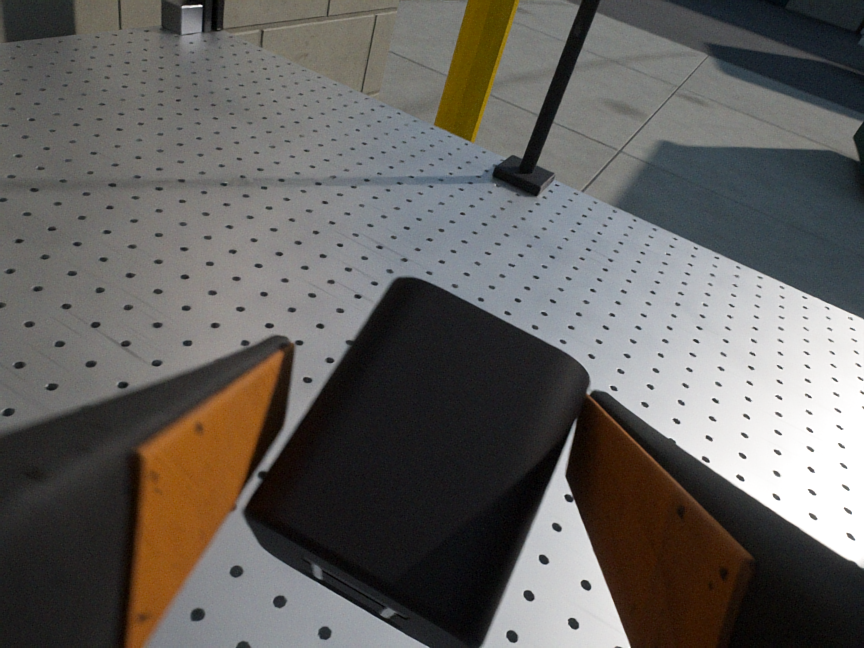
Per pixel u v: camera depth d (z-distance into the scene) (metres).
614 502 0.083
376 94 1.654
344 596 0.110
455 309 0.100
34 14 0.784
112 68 0.702
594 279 0.608
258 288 0.465
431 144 0.768
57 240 0.449
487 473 0.088
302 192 0.600
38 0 0.781
